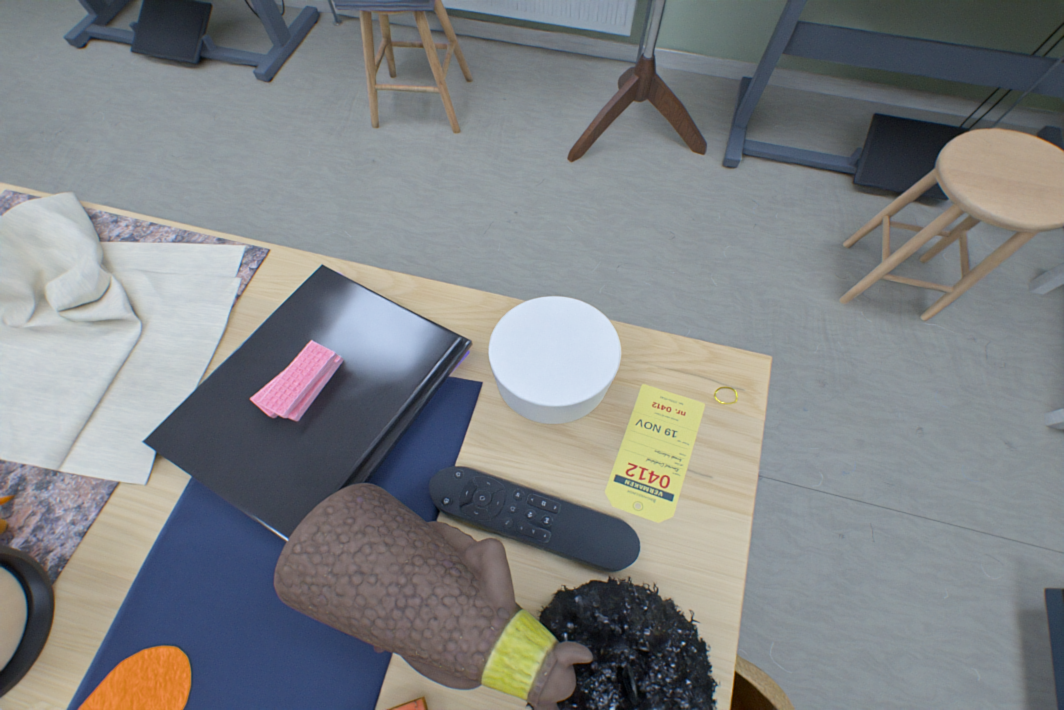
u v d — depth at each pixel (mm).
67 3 2220
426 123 1880
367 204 1717
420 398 446
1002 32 1609
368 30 1574
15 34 2131
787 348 1470
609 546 397
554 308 432
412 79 1985
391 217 1692
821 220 1668
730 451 442
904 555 1229
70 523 419
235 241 542
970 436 1353
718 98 1922
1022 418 1373
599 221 1676
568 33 1987
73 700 368
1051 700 1101
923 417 1377
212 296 507
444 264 1608
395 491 429
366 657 377
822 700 1106
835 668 1131
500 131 1858
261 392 421
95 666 377
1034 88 1477
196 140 1854
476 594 309
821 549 1237
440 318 502
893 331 1490
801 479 1309
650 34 1501
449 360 461
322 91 1960
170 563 407
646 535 413
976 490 1293
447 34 1762
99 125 1892
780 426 1370
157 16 1983
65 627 389
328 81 1985
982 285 1555
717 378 472
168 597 396
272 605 393
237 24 2145
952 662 1133
